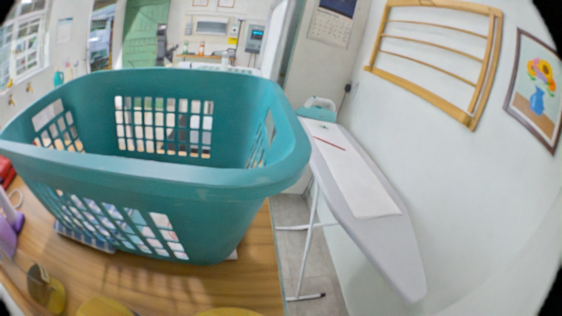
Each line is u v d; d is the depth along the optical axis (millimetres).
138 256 278
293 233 1469
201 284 278
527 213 147
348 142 938
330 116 1136
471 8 238
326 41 1053
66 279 156
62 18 590
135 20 1834
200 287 273
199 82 416
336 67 1174
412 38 629
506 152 257
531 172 151
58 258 175
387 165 852
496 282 144
